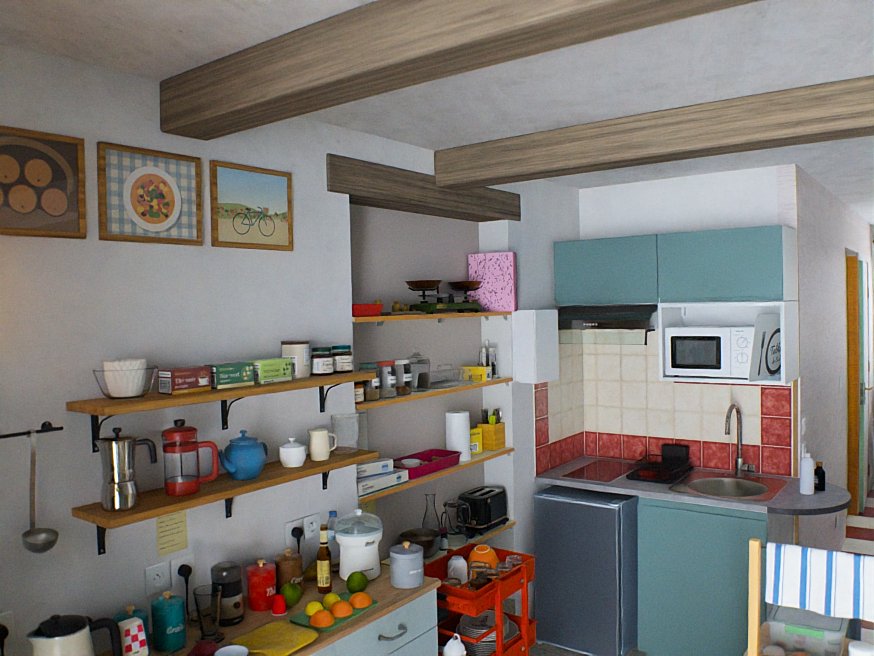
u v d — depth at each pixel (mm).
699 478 3814
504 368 3813
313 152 2662
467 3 1472
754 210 3843
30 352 1845
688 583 3461
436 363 3567
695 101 2523
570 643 3768
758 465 3868
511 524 3764
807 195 3973
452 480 3671
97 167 1989
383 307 3251
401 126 2803
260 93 1864
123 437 1902
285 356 2456
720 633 3373
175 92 2090
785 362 3444
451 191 3344
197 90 2026
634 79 2263
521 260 3883
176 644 2000
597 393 4422
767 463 3839
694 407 4068
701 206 4013
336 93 1816
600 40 1917
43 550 1760
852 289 5906
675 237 3704
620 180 4161
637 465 3825
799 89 2341
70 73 1927
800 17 1758
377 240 3220
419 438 3455
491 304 3712
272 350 2503
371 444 3181
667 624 3529
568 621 3771
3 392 1789
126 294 2065
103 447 1878
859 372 5975
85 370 1965
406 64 1612
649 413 4229
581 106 2571
